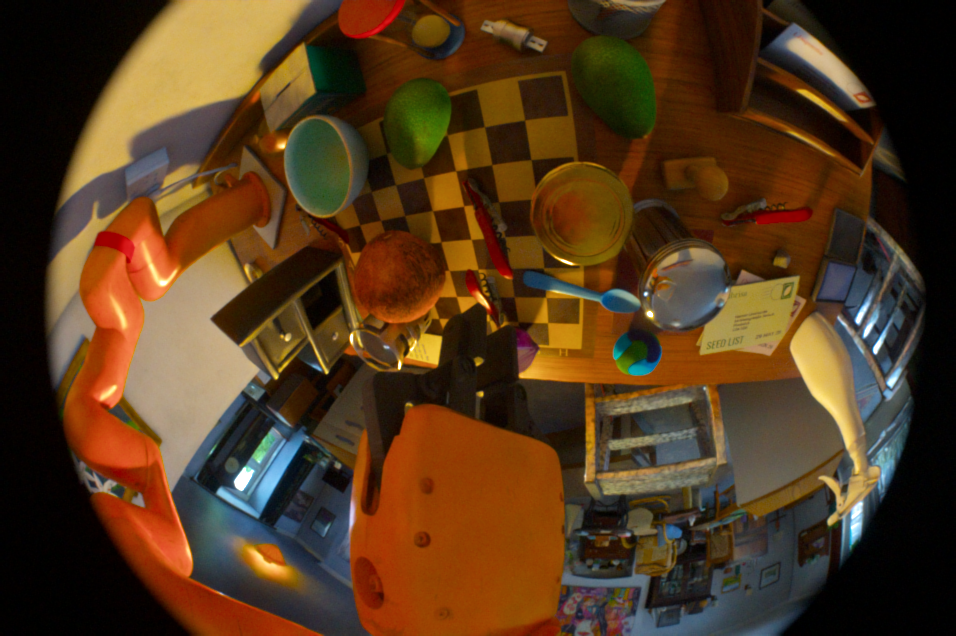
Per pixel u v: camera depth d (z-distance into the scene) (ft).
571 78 0.618
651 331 1.080
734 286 0.781
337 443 4.779
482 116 0.779
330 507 12.710
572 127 0.721
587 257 0.704
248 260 1.782
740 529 5.717
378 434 0.279
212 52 0.231
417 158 0.787
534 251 1.041
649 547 6.723
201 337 1.805
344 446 4.683
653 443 2.724
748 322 0.828
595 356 1.269
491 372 0.518
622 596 5.959
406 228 1.149
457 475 0.261
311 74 0.528
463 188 0.966
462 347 0.454
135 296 0.460
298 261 1.270
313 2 0.320
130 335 0.416
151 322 1.188
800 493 1.537
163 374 1.283
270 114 0.635
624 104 0.490
